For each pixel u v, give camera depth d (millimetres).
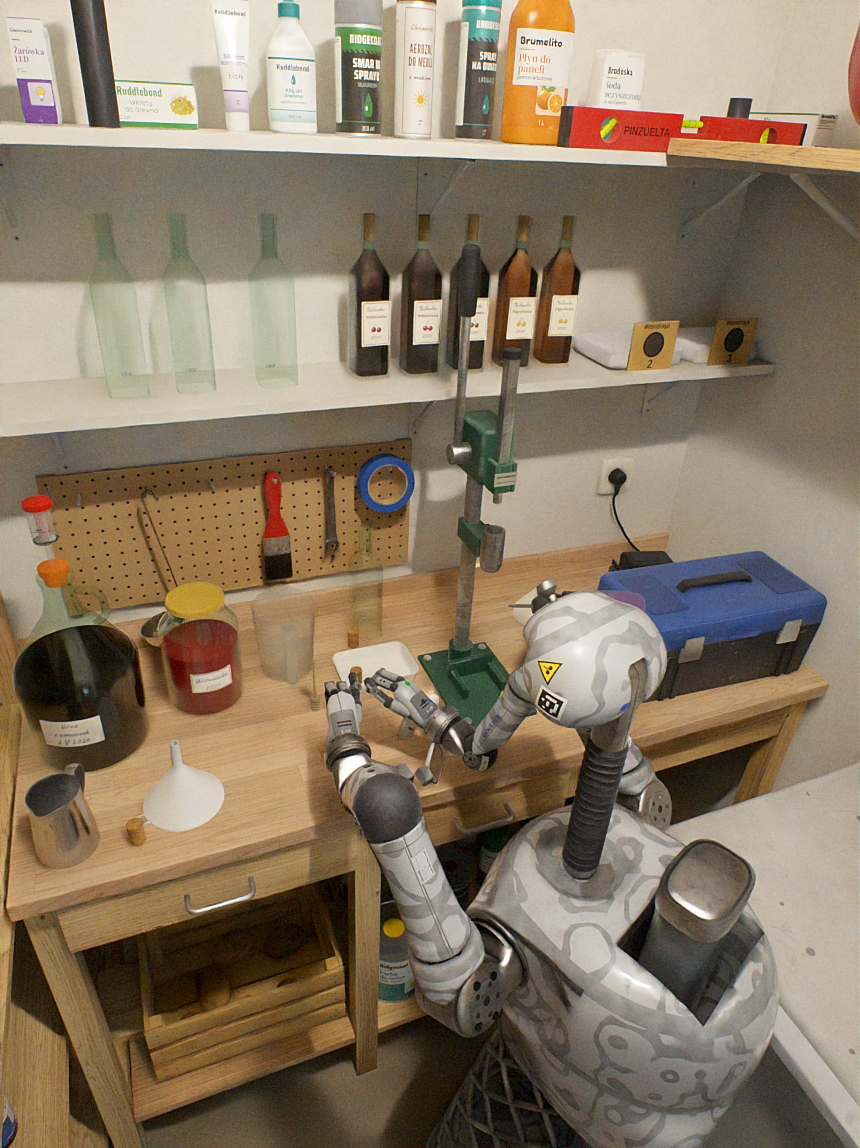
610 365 1389
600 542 1835
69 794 1082
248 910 1705
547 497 1702
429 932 771
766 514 1585
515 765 1263
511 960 823
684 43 1303
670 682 1402
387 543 1584
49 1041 1234
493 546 1240
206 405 1127
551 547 1783
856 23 1229
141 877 1057
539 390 1318
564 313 1337
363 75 999
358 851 1247
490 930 840
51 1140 1114
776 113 1274
